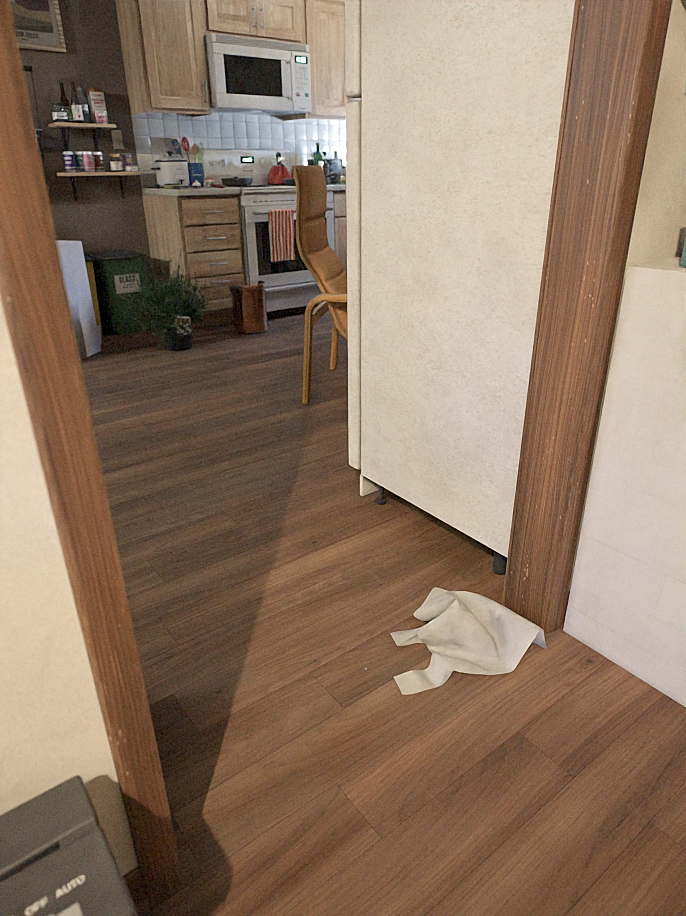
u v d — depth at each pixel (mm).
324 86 4601
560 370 1267
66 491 649
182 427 2712
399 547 1839
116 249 4401
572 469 1306
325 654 1437
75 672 747
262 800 1106
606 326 1185
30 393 595
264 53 4183
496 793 1114
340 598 1624
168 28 3849
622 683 1348
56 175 4026
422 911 939
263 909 943
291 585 1676
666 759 1175
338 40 4548
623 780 1135
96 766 814
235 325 4254
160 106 3968
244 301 4139
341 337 4130
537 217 1276
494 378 1482
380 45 1492
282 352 3806
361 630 1510
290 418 2798
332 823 1066
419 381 1699
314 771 1158
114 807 856
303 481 2233
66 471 642
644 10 969
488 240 1389
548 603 1461
